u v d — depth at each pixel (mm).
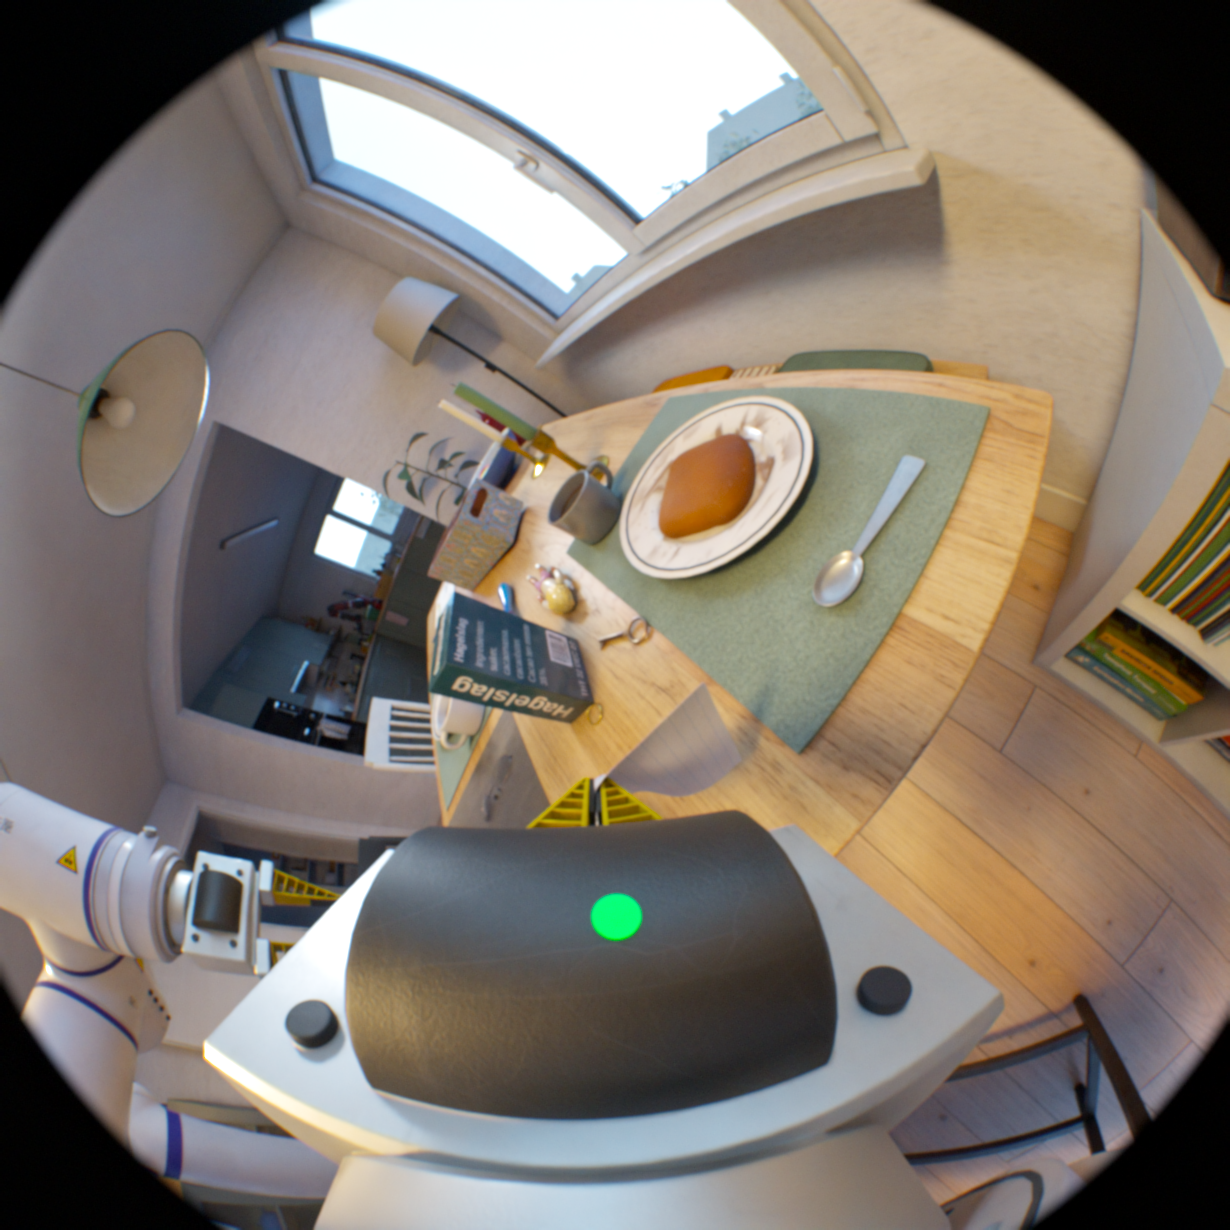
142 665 778
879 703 152
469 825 447
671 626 277
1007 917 306
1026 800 378
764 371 664
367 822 2207
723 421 289
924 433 154
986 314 215
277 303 593
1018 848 354
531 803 347
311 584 3504
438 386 1265
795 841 52
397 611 3888
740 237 307
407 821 2426
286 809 1737
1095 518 238
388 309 743
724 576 252
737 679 219
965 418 131
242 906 109
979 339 268
